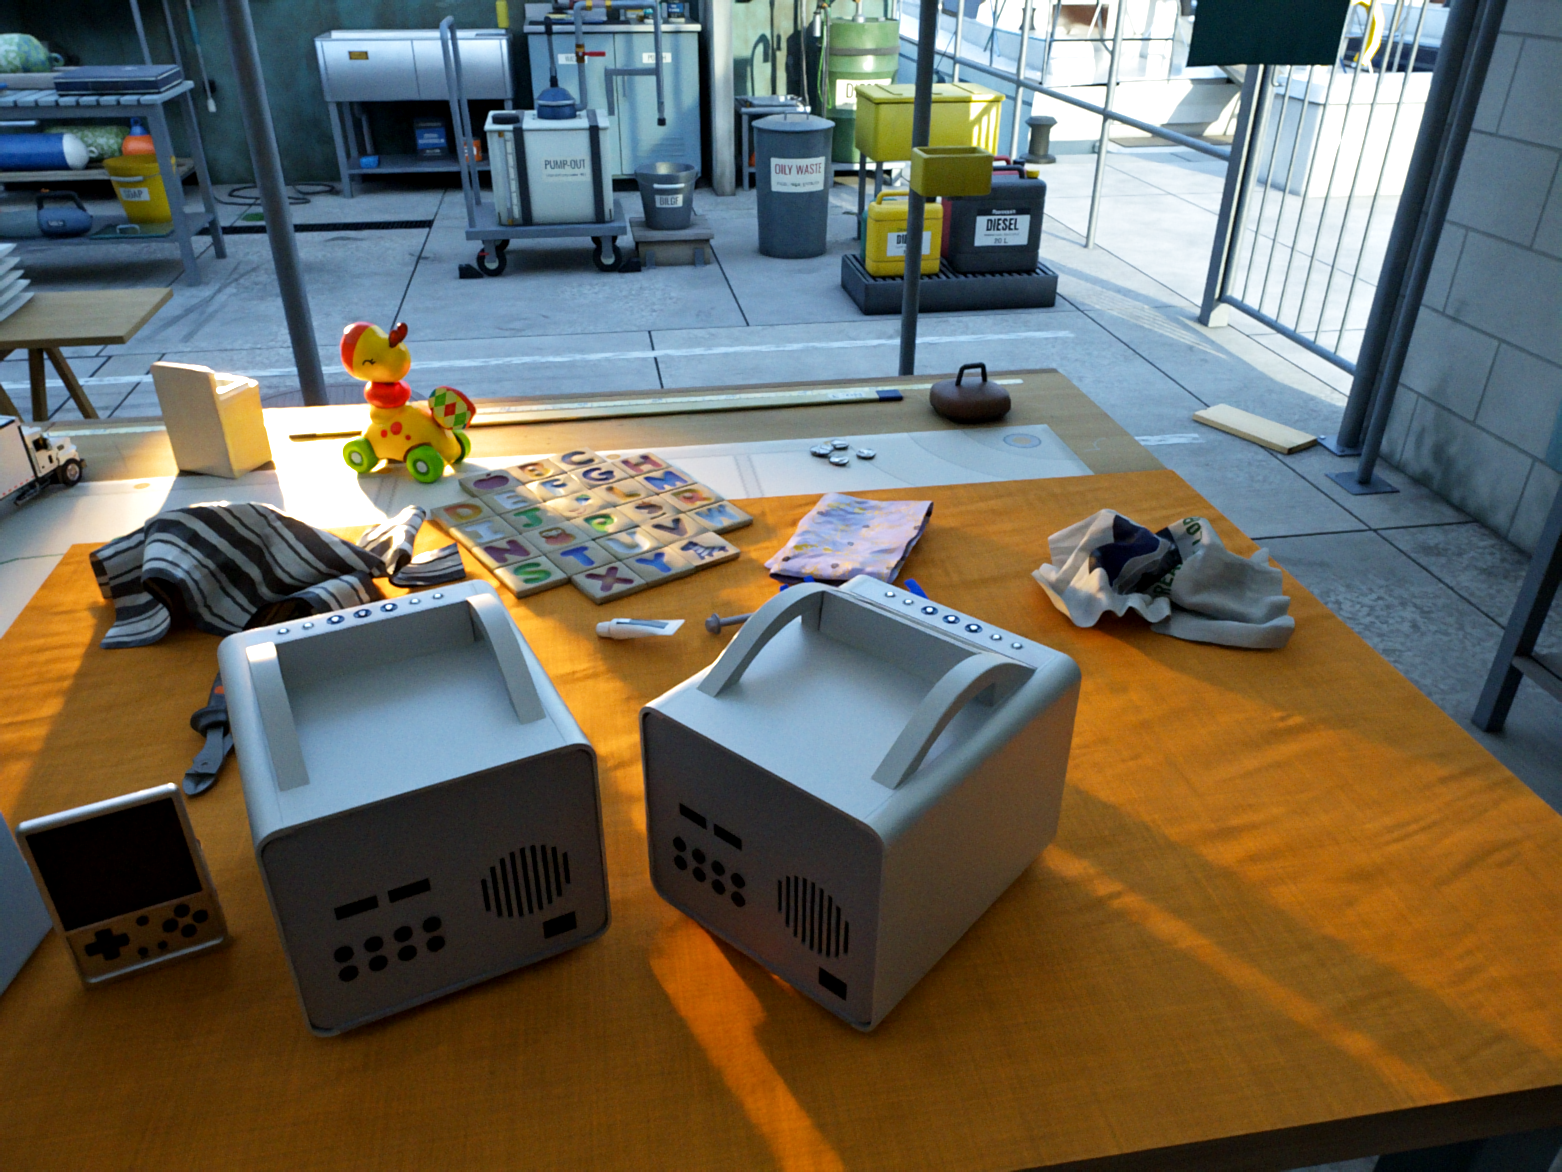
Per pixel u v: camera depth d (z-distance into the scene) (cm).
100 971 70.1
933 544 120.8
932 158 233.5
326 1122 62.7
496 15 658.8
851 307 471.4
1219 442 351.8
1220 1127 62.7
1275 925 75.3
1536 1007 69.7
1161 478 135.3
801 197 523.0
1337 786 87.4
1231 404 379.4
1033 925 75.2
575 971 71.8
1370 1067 66.0
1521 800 86.1
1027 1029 68.2
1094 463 139.5
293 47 650.1
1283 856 80.9
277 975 71.4
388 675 70.1
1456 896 77.6
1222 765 89.5
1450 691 238.9
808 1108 63.6
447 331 441.7
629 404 155.4
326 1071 65.5
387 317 456.6
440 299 478.3
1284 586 113.6
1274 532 300.4
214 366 406.3
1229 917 75.9
